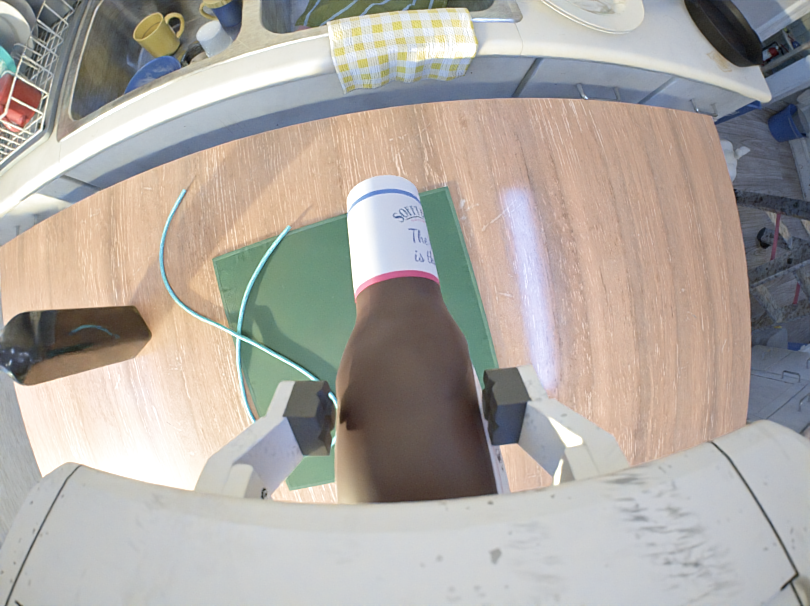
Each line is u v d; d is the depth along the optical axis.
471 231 0.401
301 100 0.494
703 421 0.428
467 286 0.400
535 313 0.407
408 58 0.407
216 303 0.390
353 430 0.097
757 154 1.390
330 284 0.393
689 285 0.418
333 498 0.403
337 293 0.394
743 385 0.431
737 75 0.422
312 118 0.562
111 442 0.386
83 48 0.362
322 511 0.053
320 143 0.390
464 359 0.113
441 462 0.085
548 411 0.079
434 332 0.120
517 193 0.402
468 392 0.104
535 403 0.083
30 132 0.330
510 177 0.401
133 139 0.432
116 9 0.406
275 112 0.510
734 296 0.424
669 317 0.417
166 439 0.391
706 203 0.416
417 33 0.393
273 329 0.392
